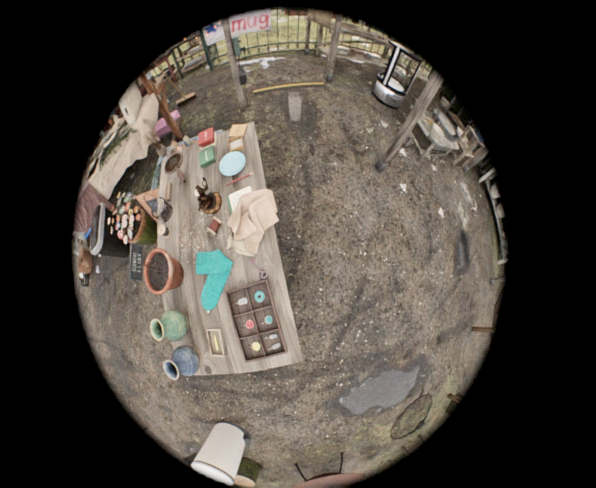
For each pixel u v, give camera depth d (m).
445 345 1.280
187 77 1.973
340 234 1.468
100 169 0.782
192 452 1.013
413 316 1.352
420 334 1.319
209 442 0.821
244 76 1.191
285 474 1.012
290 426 1.183
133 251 0.403
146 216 1.234
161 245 0.671
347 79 1.870
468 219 1.534
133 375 1.179
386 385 1.243
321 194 1.523
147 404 1.115
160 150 1.001
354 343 1.324
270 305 0.617
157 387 1.190
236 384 1.256
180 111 1.758
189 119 1.712
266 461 1.069
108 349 1.193
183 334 0.538
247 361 0.577
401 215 1.506
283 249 1.444
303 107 1.711
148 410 1.093
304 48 1.947
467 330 1.287
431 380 1.213
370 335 1.333
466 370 1.166
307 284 1.402
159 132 1.582
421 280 1.406
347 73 1.911
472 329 1.255
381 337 1.328
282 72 1.868
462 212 1.546
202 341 0.610
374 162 1.595
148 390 1.165
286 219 1.484
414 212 1.515
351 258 1.437
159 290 0.529
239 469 0.839
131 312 1.321
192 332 0.615
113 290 1.348
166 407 1.146
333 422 1.187
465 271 1.417
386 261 1.434
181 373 0.447
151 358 1.250
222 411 1.196
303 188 1.530
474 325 1.289
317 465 1.052
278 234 1.463
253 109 1.705
